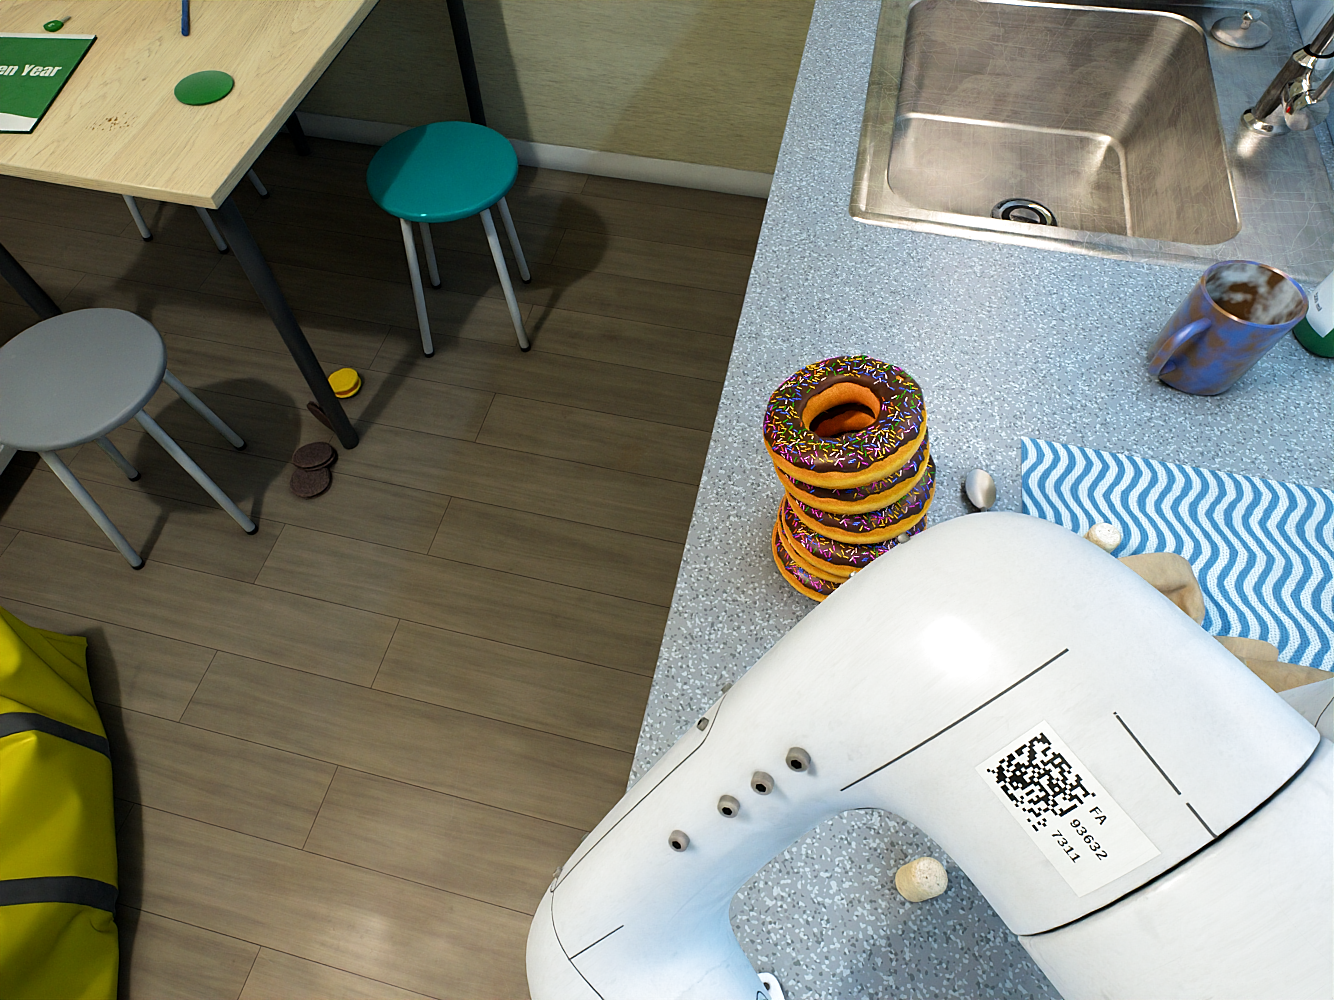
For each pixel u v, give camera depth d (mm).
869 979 516
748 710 219
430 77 2238
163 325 2094
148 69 1398
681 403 1913
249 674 1585
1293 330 792
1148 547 672
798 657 209
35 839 1226
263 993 1299
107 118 1324
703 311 2069
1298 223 870
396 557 1715
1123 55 1143
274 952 1329
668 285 2121
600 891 262
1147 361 779
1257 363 774
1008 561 184
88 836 1300
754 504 706
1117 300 822
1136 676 165
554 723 1519
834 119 995
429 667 1584
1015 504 699
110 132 1304
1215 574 658
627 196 2316
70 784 1305
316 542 1739
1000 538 190
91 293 2163
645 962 273
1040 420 745
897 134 1249
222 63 1403
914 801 190
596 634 1611
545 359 1997
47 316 1707
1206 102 1008
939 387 769
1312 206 883
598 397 1929
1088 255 858
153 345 1448
